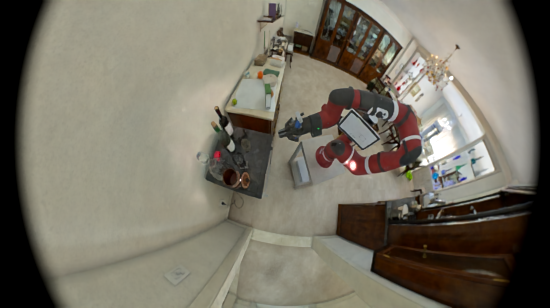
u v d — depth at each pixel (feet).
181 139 1.383
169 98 0.976
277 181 4.862
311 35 8.898
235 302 1.863
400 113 0.751
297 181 4.470
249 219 4.012
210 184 2.527
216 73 1.996
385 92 6.574
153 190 0.773
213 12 1.110
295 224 4.087
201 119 1.876
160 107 0.847
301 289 2.609
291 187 4.798
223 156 2.359
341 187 4.936
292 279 2.884
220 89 2.346
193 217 1.718
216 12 1.176
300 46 10.801
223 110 2.739
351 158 1.769
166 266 0.461
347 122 1.695
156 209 0.772
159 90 0.764
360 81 10.917
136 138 0.520
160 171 0.938
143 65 0.415
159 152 0.920
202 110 1.852
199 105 1.723
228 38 1.939
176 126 1.227
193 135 1.700
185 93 1.282
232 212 4.038
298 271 3.082
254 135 2.677
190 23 0.810
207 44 1.387
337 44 8.913
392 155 0.927
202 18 0.968
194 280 0.587
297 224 4.091
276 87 3.265
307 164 2.922
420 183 4.154
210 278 0.784
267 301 2.230
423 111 8.351
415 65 4.930
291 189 4.758
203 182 2.184
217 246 1.736
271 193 4.604
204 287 0.563
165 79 0.813
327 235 3.871
